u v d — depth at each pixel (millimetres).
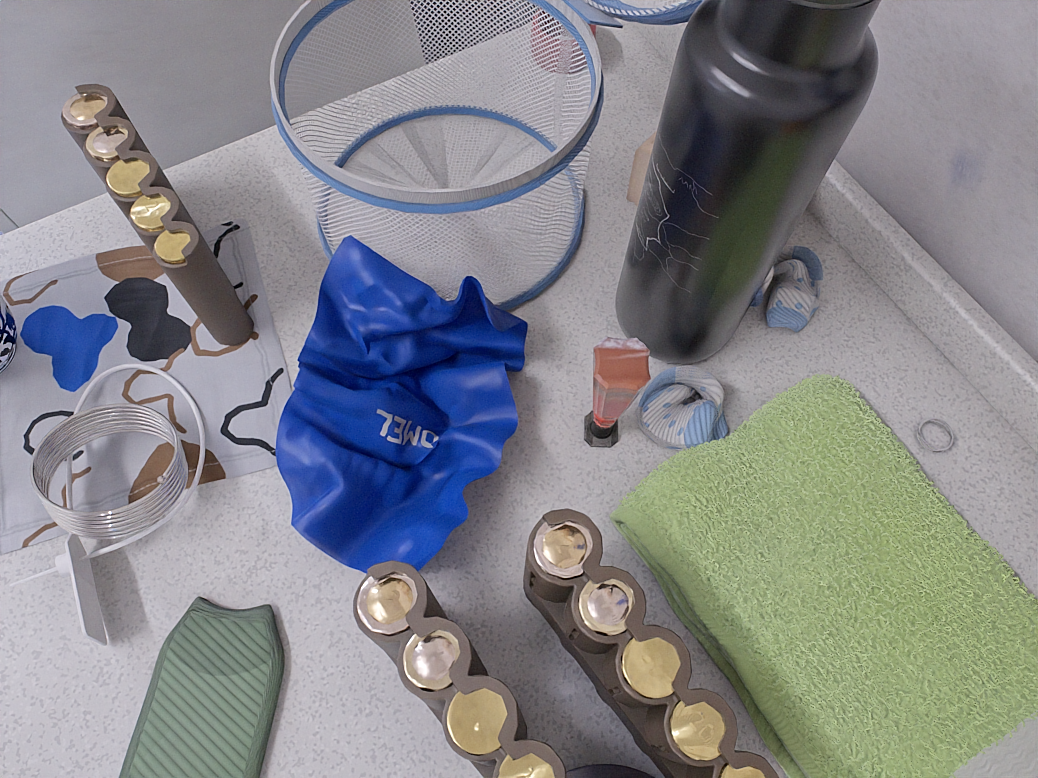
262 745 334
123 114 398
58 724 340
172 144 900
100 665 351
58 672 350
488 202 345
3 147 792
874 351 437
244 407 409
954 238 419
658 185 320
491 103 494
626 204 478
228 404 410
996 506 398
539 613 367
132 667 351
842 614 349
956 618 350
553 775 256
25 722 340
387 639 283
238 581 370
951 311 415
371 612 285
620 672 282
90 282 441
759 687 332
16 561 371
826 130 262
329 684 351
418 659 276
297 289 444
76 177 866
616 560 380
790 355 434
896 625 347
